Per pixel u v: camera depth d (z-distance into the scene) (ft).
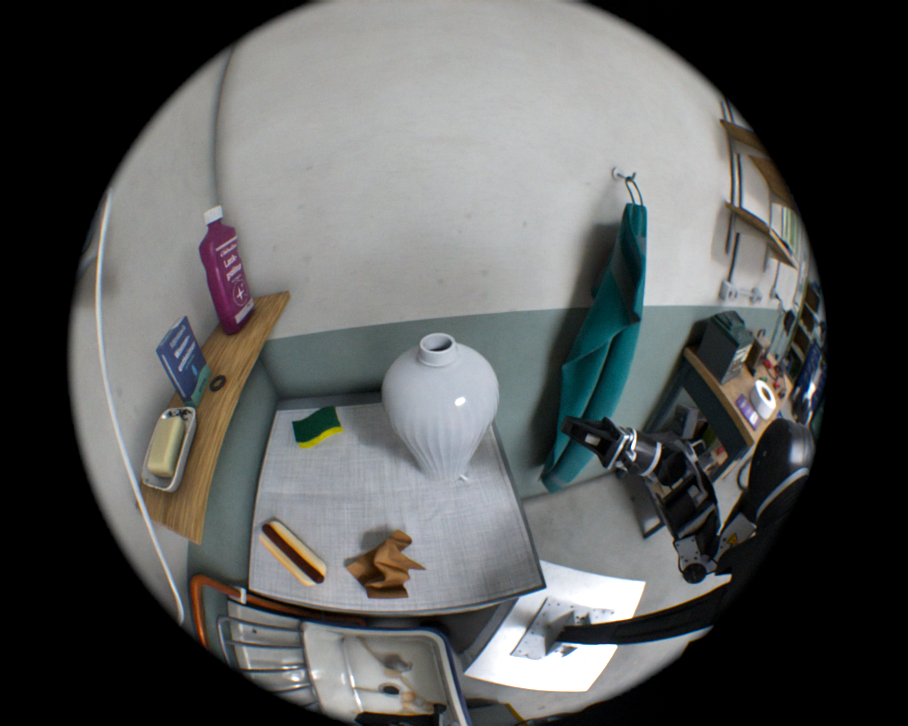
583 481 4.320
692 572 0.627
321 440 1.871
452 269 1.838
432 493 1.592
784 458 0.278
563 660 1.119
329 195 1.411
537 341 2.294
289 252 1.566
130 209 0.386
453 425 1.183
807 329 3.402
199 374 0.896
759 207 1.442
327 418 1.939
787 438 0.297
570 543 3.474
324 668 0.829
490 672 1.162
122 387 0.495
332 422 1.909
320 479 1.634
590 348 1.969
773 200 1.154
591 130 1.283
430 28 0.735
